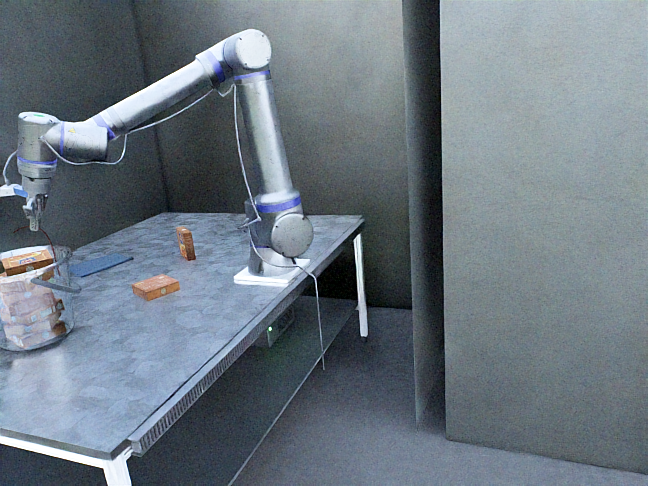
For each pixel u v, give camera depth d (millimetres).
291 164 3307
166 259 2366
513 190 1738
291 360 2391
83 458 1188
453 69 1688
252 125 1698
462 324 1955
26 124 1433
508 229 1784
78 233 3016
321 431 2272
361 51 2932
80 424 1231
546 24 1556
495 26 1606
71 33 2921
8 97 2585
